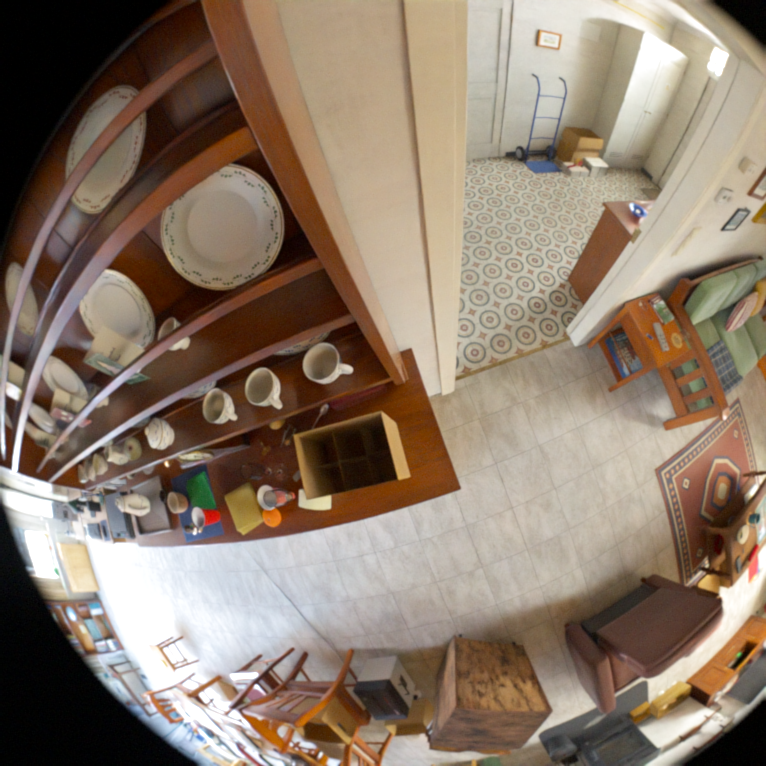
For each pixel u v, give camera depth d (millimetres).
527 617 1373
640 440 1717
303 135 173
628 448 1706
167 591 1283
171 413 584
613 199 2523
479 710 608
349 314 352
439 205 492
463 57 223
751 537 947
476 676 892
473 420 1817
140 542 722
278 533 806
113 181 110
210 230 295
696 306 1262
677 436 1701
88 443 291
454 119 324
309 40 143
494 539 1573
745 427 1645
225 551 1513
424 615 1411
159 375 336
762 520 963
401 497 850
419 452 894
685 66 904
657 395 1813
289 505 840
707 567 1287
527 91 1905
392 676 1054
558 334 1989
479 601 1436
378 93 256
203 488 839
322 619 1381
